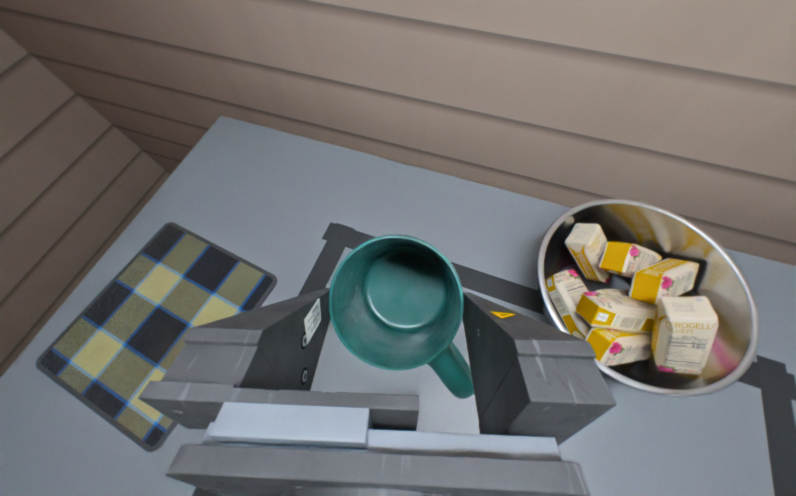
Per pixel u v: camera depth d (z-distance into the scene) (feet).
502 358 0.338
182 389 0.258
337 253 1.635
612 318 1.162
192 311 1.507
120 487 1.218
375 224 1.707
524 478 0.211
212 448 0.224
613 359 1.175
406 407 0.247
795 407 1.277
